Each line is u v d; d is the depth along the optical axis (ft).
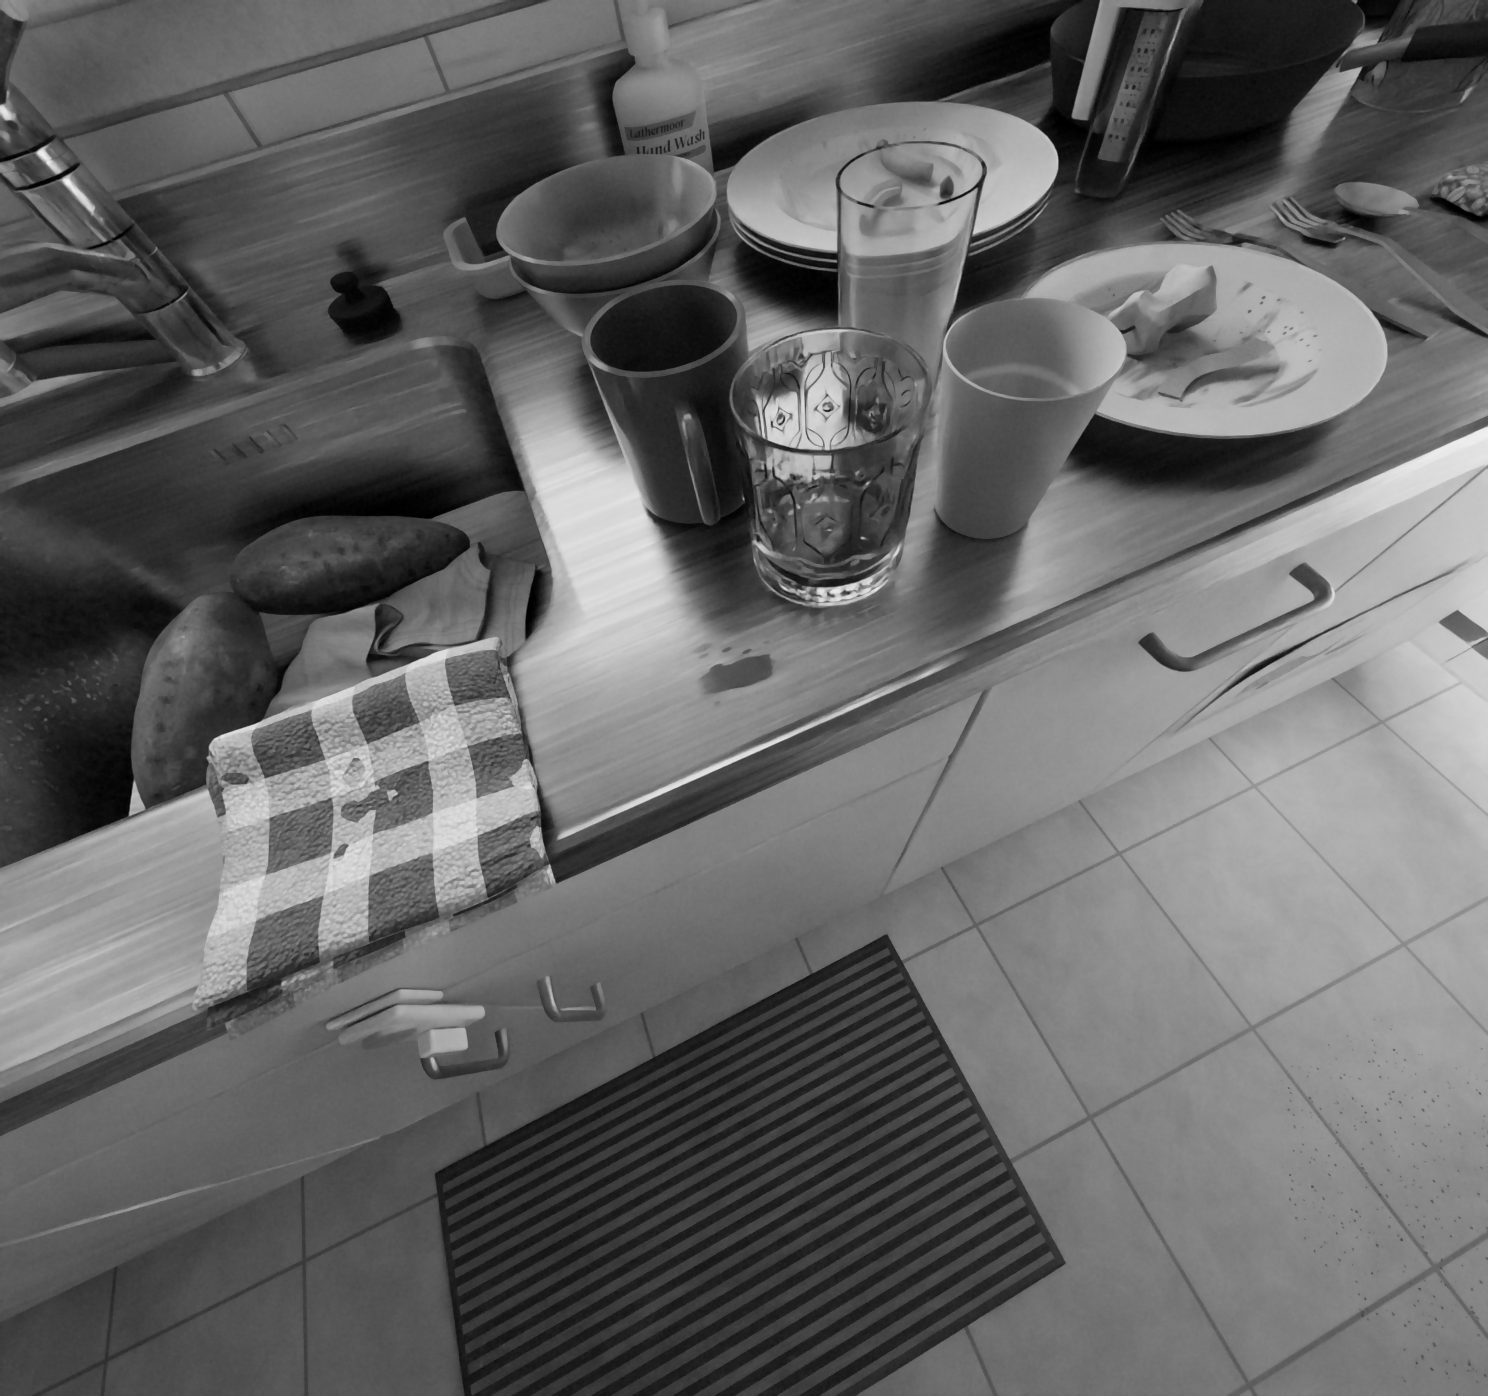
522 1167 3.072
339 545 1.693
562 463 1.259
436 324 1.605
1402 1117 2.803
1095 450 1.106
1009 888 3.486
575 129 1.664
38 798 1.389
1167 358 1.185
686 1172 2.987
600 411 1.333
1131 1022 3.102
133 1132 1.226
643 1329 2.723
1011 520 0.981
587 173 1.383
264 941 0.781
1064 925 3.359
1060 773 2.324
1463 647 3.709
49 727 1.478
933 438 1.170
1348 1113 2.831
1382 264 1.281
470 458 1.908
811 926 3.039
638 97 1.506
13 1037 0.798
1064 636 0.965
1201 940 3.248
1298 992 3.085
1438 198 1.376
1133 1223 2.727
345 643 1.675
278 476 1.725
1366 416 1.073
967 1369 2.561
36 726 1.450
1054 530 1.024
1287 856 3.405
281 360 1.601
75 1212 1.584
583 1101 3.185
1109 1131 2.897
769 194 1.558
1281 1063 2.951
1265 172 1.515
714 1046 3.243
